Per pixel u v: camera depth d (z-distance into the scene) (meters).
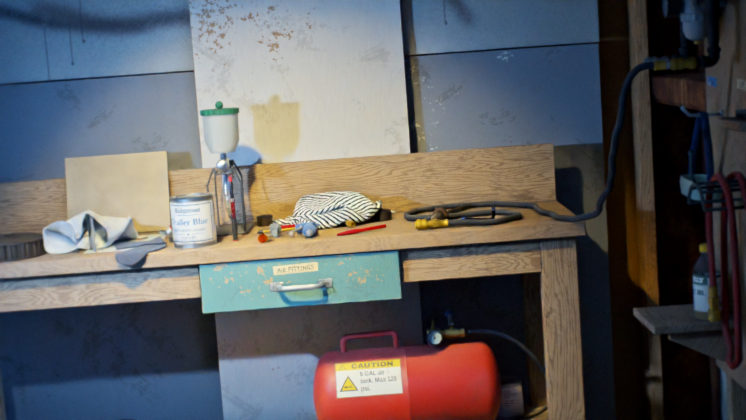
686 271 3.848
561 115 3.607
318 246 3.069
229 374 3.589
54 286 3.092
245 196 3.471
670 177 3.809
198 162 3.593
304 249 3.069
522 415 3.455
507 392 3.425
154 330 3.650
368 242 3.071
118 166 3.443
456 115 3.598
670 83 3.424
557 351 3.150
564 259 3.120
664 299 3.857
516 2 3.561
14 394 3.662
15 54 3.538
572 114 3.607
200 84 3.516
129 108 3.568
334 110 3.532
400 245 3.074
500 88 3.592
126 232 3.276
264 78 3.519
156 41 3.545
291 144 3.537
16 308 3.096
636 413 3.830
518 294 3.669
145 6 3.532
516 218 3.171
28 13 3.525
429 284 3.657
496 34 3.571
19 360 3.650
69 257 3.083
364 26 3.514
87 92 3.558
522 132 3.609
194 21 3.500
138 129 3.576
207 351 3.663
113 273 3.092
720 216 2.974
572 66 3.590
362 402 3.215
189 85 3.564
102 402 3.673
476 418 3.250
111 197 3.432
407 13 3.556
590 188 3.636
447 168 3.478
